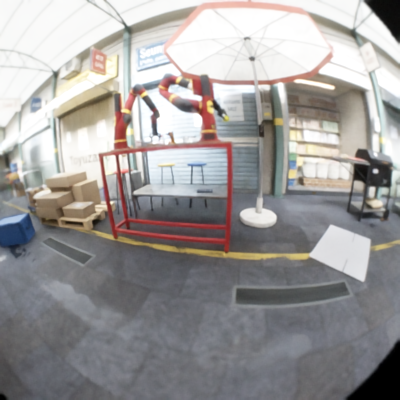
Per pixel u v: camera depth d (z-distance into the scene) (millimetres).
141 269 1297
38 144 5166
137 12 2249
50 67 3484
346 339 273
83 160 4377
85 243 1696
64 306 819
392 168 832
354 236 1110
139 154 3637
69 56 3321
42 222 2183
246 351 529
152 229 2003
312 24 520
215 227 1681
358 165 1404
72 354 476
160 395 329
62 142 4555
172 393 343
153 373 458
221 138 3020
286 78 1866
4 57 1812
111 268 1301
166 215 2397
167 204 2851
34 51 2453
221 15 854
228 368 453
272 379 309
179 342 651
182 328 745
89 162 4306
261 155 1763
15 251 1352
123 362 507
